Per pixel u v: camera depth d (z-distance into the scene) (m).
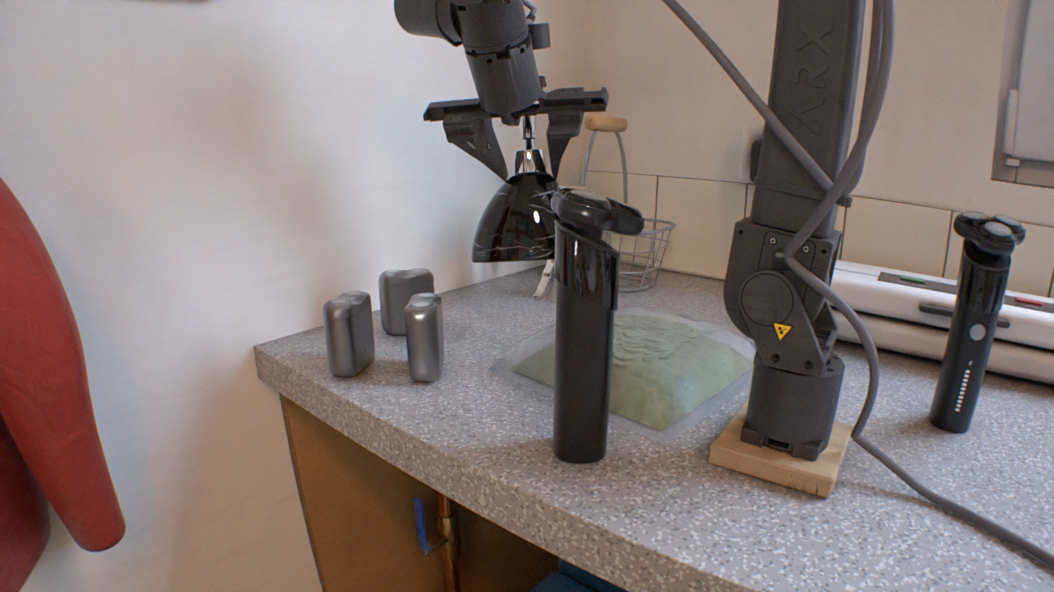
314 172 0.578
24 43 0.329
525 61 0.444
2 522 0.330
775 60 0.292
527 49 0.440
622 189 0.926
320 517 0.638
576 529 0.311
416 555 0.787
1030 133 0.595
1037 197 0.544
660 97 0.852
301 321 0.600
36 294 0.268
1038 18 0.558
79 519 0.345
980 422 0.389
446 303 0.713
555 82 0.873
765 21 0.719
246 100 0.497
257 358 0.553
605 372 0.347
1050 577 0.223
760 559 0.267
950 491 0.305
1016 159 0.628
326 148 0.584
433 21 0.423
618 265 0.332
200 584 0.529
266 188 0.537
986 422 0.388
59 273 0.383
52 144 0.359
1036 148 0.594
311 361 0.519
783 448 0.340
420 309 0.458
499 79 0.446
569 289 0.331
